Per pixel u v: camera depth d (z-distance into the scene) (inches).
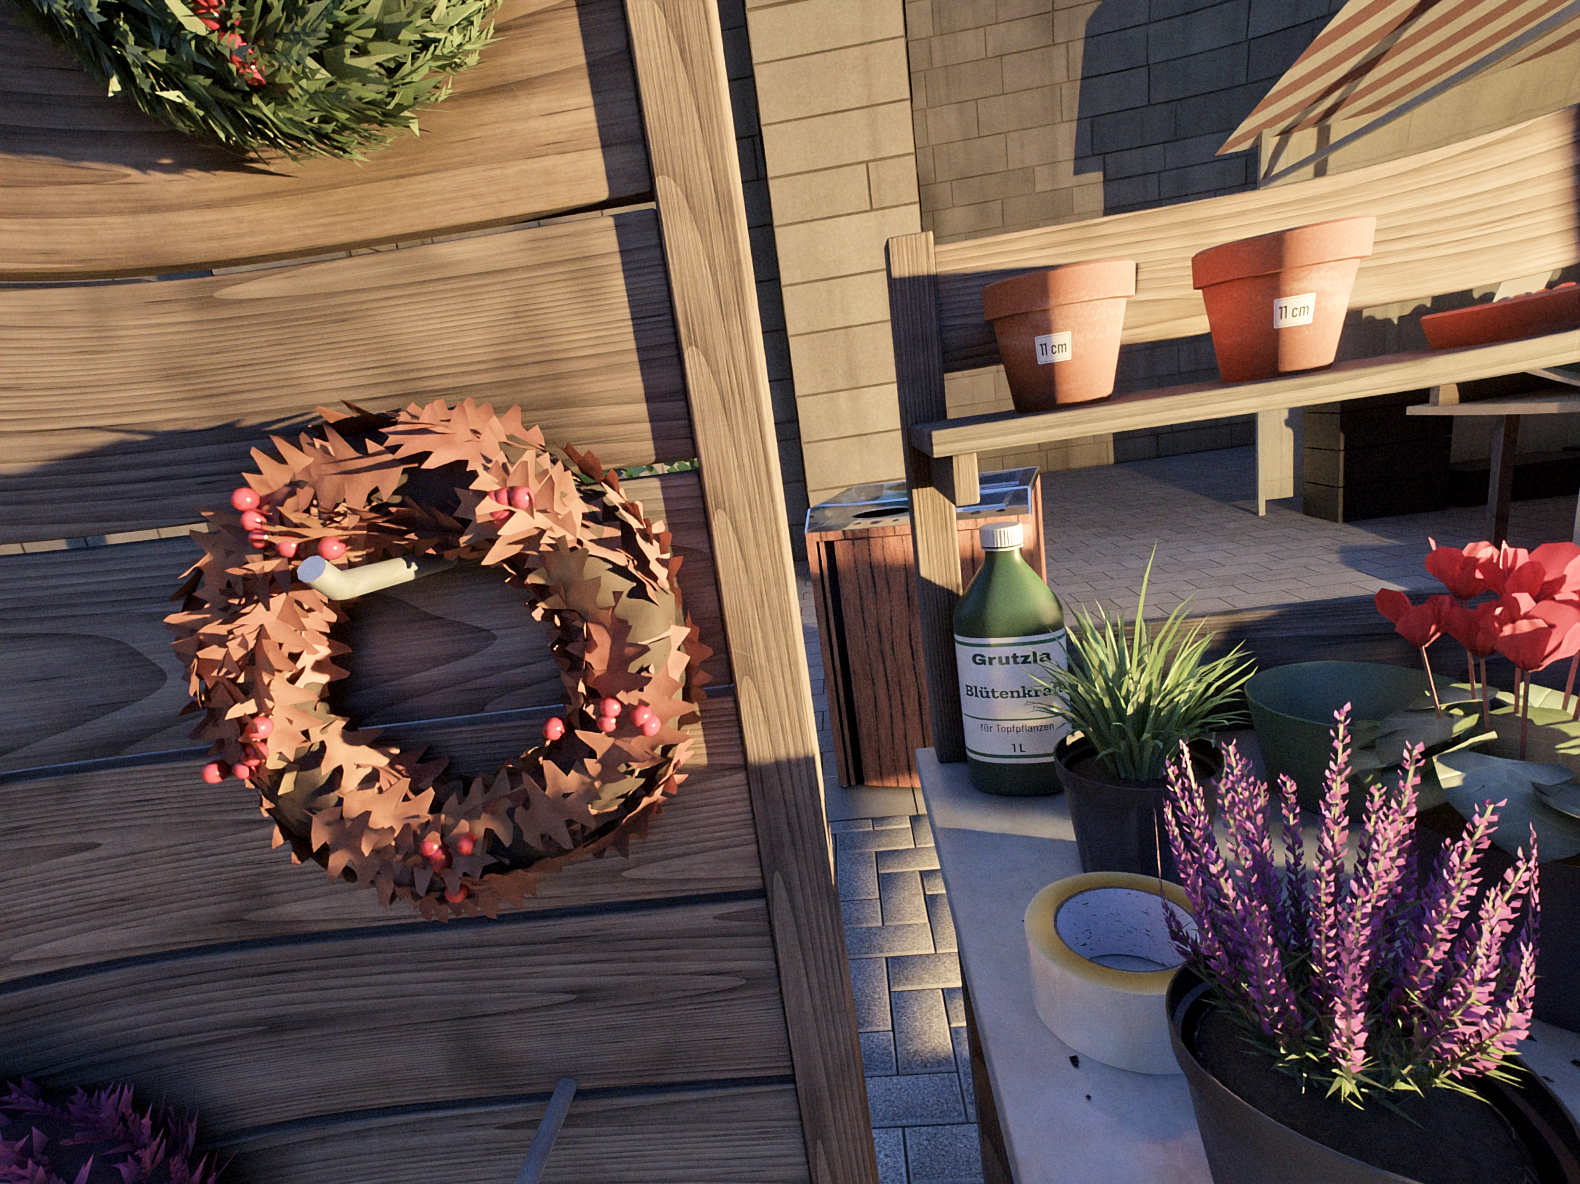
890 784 103.17
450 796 20.40
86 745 22.09
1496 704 31.51
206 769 18.85
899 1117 57.64
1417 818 19.77
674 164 17.62
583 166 18.04
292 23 15.38
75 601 21.16
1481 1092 13.39
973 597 28.59
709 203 17.75
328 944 23.12
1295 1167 12.15
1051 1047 18.68
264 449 19.95
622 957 22.65
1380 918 12.52
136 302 19.34
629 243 18.34
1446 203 27.86
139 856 22.79
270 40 15.63
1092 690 24.13
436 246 18.62
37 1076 24.38
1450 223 27.98
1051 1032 19.09
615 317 18.72
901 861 87.85
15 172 18.90
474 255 18.61
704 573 19.99
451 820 19.54
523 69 17.68
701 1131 23.81
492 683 21.01
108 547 20.81
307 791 19.35
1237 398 23.22
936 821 28.67
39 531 20.78
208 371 19.60
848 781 105.54
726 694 20.87
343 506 17.00
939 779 31.62
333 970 23.30
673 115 17.41
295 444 18.86
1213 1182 15.50
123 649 21.40
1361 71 193.85
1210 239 28.40
